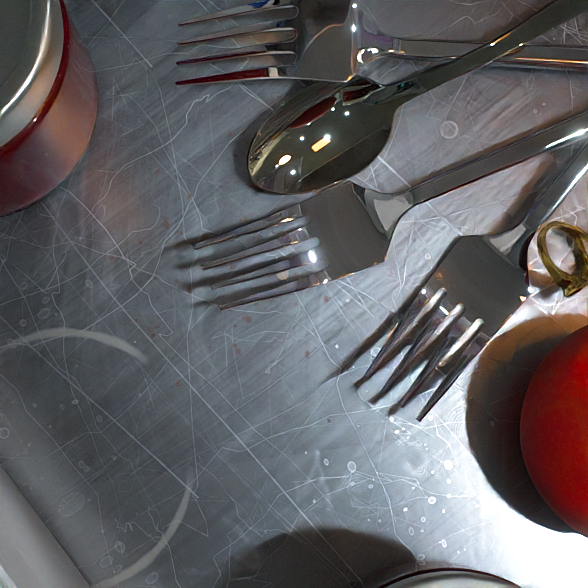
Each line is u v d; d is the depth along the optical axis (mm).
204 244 410
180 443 424
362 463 423
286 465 423
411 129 438
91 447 424
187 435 424
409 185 436
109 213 435
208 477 423
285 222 428
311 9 421
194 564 419
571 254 432
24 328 429
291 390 426
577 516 380
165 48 443
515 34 424
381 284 431
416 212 434
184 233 434
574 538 419
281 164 431
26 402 426
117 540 420
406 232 433
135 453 424
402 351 428
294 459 423
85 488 422
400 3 444
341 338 429
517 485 422
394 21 444
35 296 431
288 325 429
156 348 428
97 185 436
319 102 431
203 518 421
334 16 421
